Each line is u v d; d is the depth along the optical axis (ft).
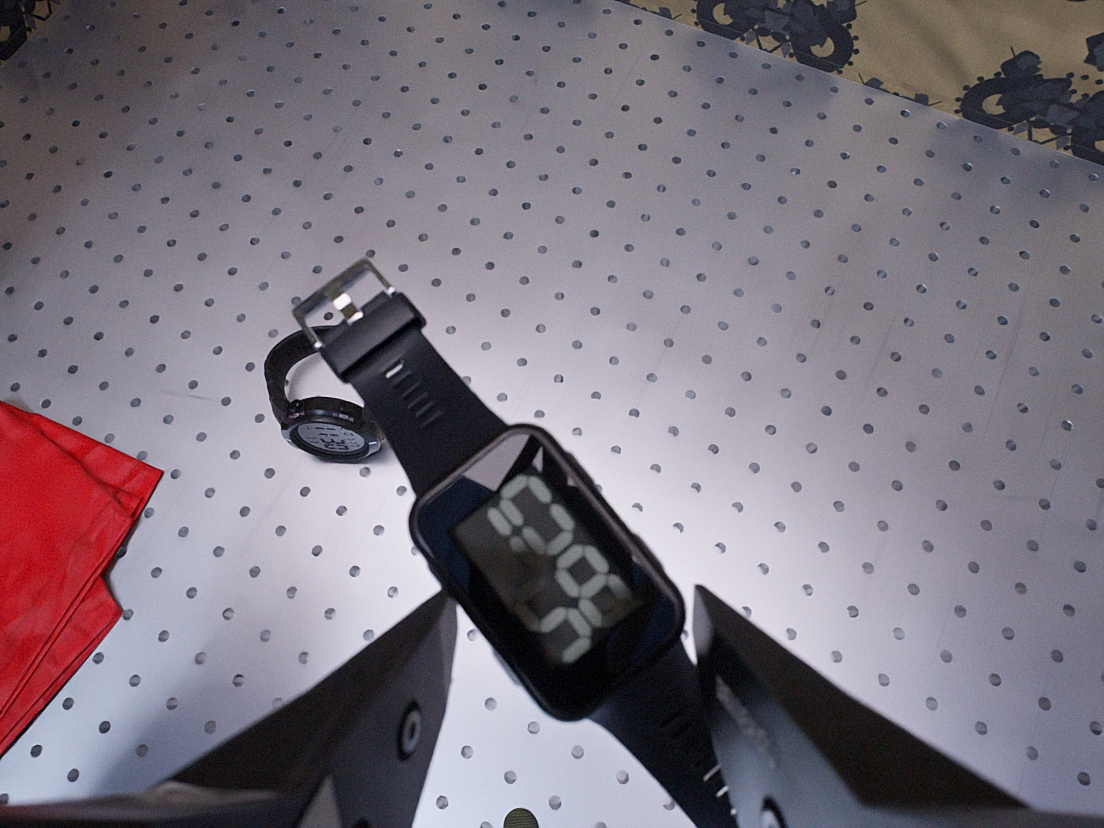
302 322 0.518
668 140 1.506
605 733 1.119
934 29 1.364
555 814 1.083
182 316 1.401
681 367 1.327
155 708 1.154
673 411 1.298
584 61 1.588
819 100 1.528
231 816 0.185
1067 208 1.415
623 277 1.397
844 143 1.488
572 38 1.612
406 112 1.556
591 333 1.358
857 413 1.285
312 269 1.428
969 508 1.219
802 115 1.516
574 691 0.343
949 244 1.397
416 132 1.536
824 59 1.529
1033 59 1.328
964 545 1.198
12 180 1.530
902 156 1.471
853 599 1.175
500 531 0.363
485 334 1.365
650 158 1.492
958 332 1.332
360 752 0.264
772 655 0.308
